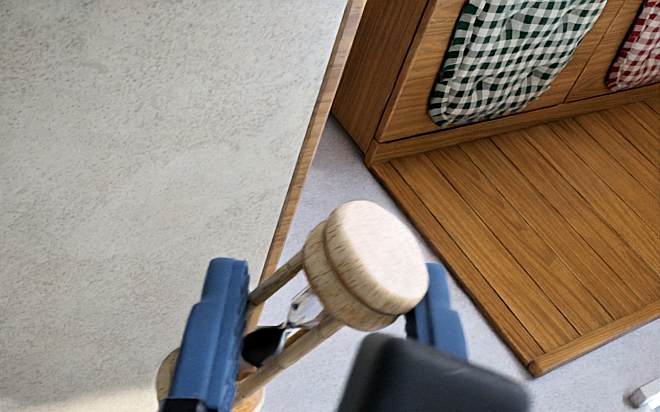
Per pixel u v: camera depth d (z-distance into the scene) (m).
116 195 0.446
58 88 0.369
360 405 0.085
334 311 0.194
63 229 0.443
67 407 0.592
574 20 1.432
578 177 1.622
